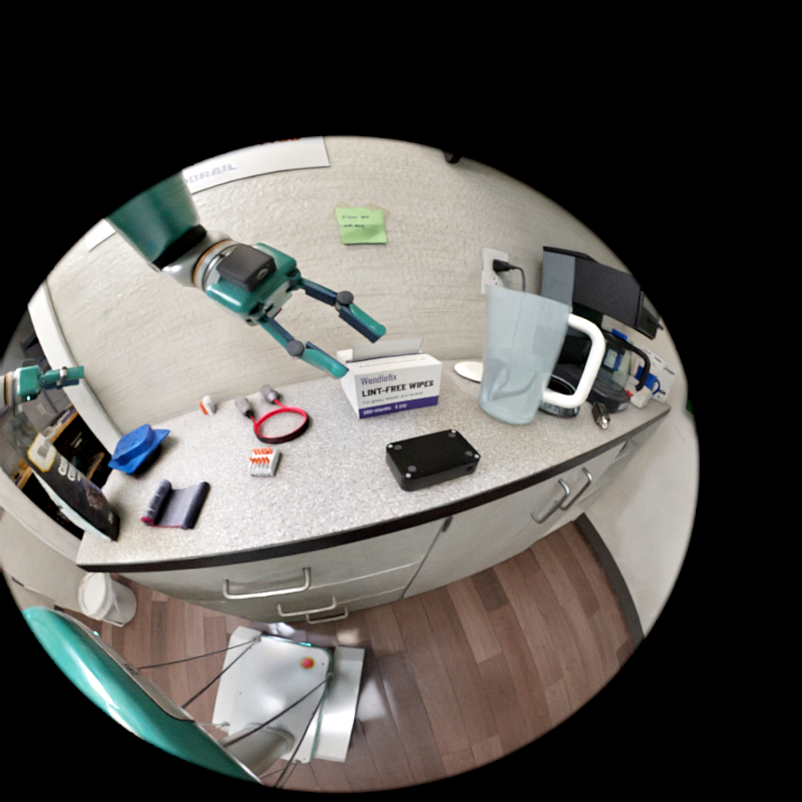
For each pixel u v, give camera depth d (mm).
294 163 122
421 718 485
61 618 103
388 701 572
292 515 230
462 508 231
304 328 373
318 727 403
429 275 322
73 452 1055
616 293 132
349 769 309
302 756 297
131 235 68
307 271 295
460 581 902
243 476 277
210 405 390
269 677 541
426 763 286
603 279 140
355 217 227
